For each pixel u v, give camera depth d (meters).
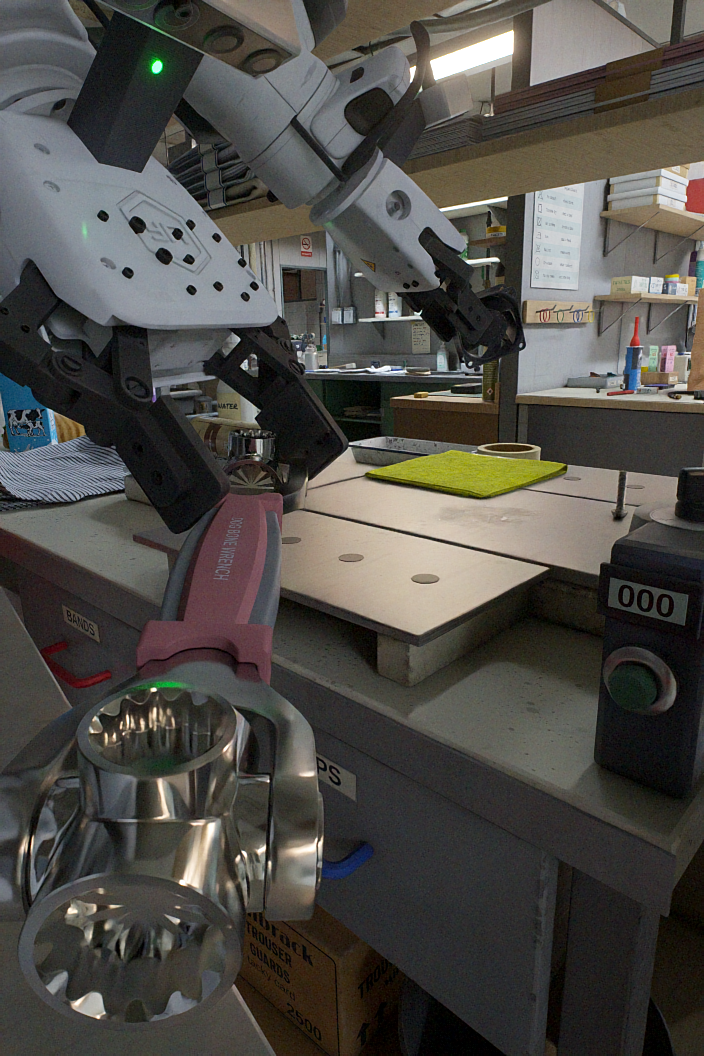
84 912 0.091
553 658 0.485
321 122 0.460
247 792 0.100
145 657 0.142
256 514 0.227
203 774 0.089
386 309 4.444
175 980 0.090
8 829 0.091
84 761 0.088
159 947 0.094
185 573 0.183
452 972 0.437
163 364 0.274
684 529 0.341
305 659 0.494
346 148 0.473
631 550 0.322
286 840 0.094
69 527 0.865
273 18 0.247
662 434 2.198
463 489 0.766
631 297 2.750
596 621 0.511
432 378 3.733
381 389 4.471
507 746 0.383
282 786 0.100
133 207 0.256
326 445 0.301
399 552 0.572
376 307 4.442
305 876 0.093
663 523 0.350
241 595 0.167
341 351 4.935
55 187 0.234
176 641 0.145
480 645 0.508
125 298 0.225
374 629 0.437
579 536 0.602
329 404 4.407
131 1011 0.088
